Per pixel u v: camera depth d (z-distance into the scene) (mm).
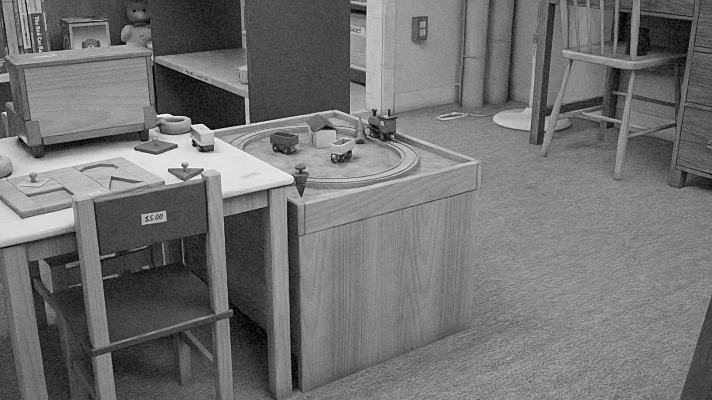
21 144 1719
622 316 2042
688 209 2768
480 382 1756
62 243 1319
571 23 3894
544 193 2915
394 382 1755
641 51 3107
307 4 2224
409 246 1772
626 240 2508
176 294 1538
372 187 1658
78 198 1262
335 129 1969
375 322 1778
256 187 1487
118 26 3067
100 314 1339
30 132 1587
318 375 1722
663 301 2121
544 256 2390
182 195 1366
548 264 2337
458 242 1864
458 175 1797
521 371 1799
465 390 1727
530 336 1945
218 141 1748
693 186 2996
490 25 4106
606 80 3721
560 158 3320
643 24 3531
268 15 2162
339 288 1685
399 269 1775
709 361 682
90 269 1305
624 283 2222
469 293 1941
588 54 3080
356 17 4546
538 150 3428
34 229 1271
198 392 1715
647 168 3200
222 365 1511
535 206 2788
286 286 1611
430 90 4118
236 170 1558
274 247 1565
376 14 3844
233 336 1938
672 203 2823
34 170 1552
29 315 1310
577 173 3135
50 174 1492
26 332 1315
